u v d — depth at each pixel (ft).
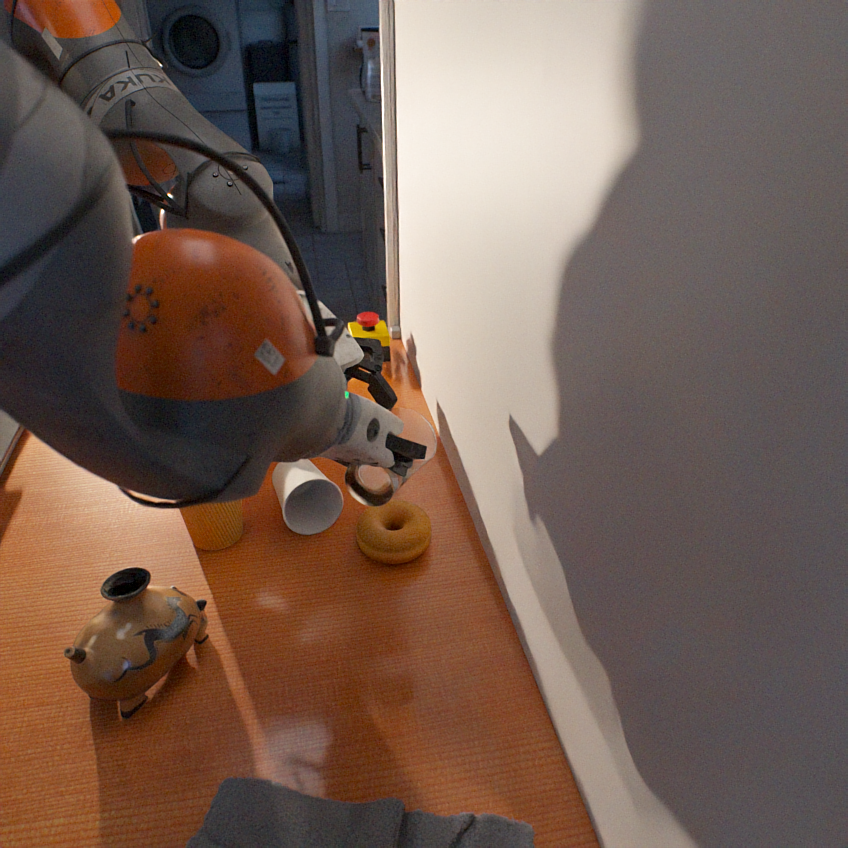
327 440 1.788
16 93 0.855
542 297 1.937
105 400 1.120
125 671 2.148
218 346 1.307
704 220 1.146
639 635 1.550
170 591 2.390
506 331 2.301
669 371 1.310
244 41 20.681
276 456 1.705
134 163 2.809
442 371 3.393
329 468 3.402
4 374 1.018
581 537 1.836
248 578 2.785
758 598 1.107
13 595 2.700
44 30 2.773
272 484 3.296
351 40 12.149
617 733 1.724
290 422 1.484
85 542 2.958
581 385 1.732
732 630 1.188
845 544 0.908
